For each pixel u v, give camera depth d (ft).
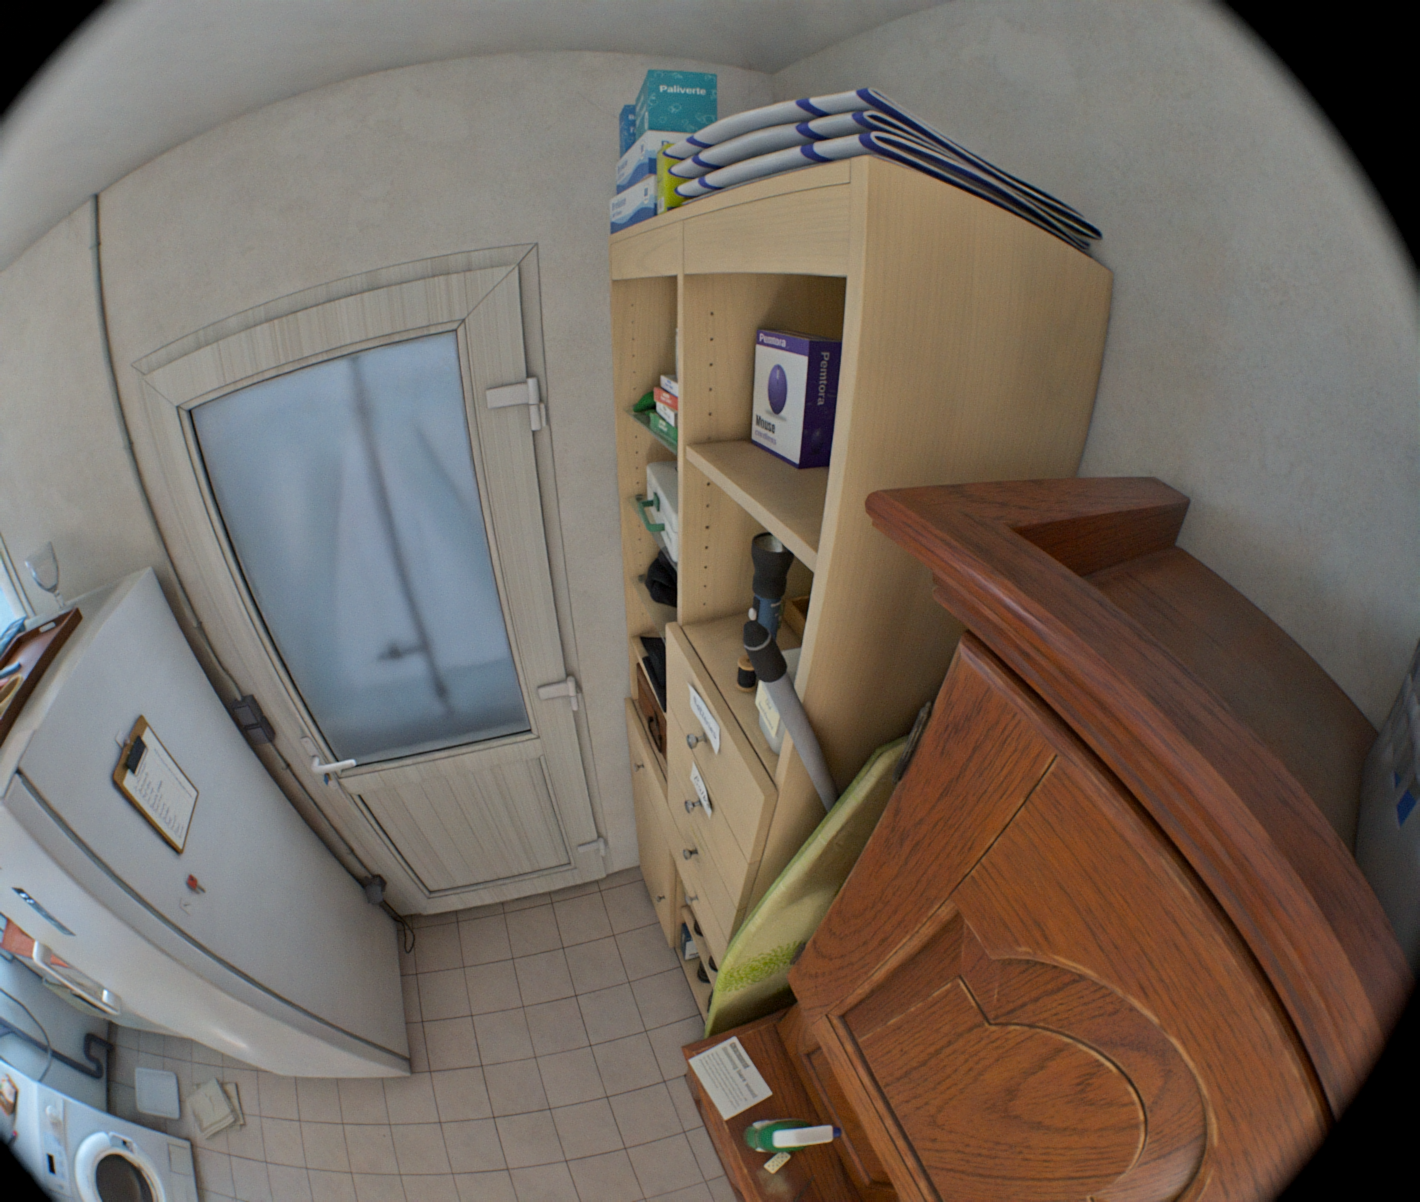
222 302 1.902
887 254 0.843
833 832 1.760
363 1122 3.382
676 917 4.846
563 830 5.557
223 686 3.253
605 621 4.210
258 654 3.172
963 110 1.174
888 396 1.048
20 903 0.981
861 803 1.694
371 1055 3.413
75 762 1.390
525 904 6.114
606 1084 4.248
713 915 2.970
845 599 1.368
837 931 1.333
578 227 2.490
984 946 0.742
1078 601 0.526
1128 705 0.398
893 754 1.623
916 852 0.946
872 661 1.572
